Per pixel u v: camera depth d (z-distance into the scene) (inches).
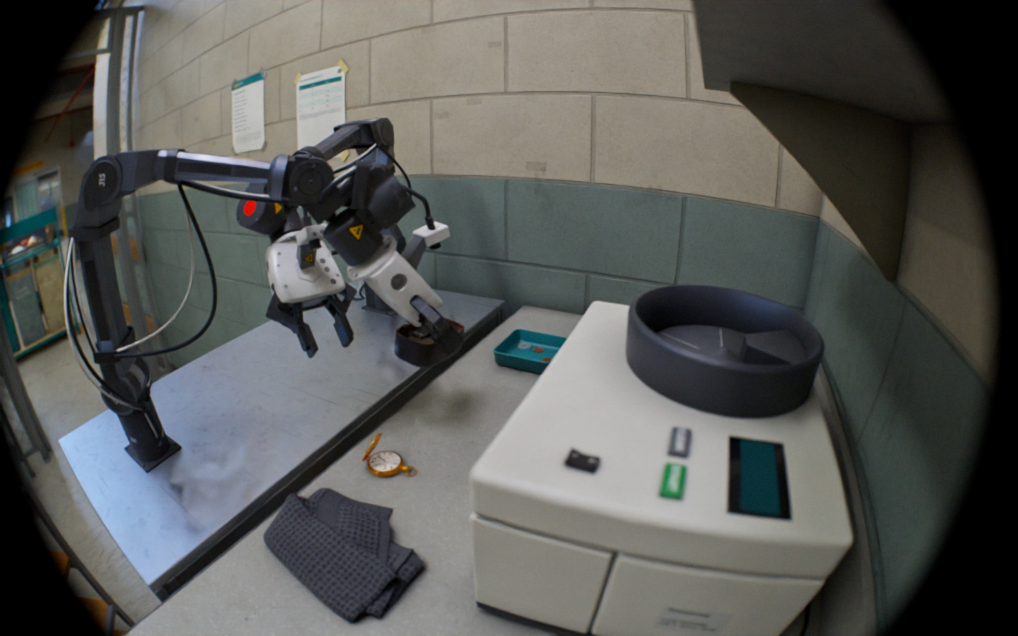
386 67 41.18
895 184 12.95
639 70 31.66
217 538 16.41
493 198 41.62
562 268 41.13
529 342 35.88
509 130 38.51
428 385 30.66
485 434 25.60
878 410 14.31
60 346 107.85
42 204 380.39
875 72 7.03
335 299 24.73
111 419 22.67
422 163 43.51
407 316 22.37
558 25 32.85
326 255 25.03
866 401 15.95
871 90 8.98
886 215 13.66
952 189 8.75
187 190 65.57
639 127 33.57
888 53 5.31
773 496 9.86
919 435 10.02
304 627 13.16
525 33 34.31
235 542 17.54
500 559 12.73
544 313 42.05
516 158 39.23
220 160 16.78
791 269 31.71
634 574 10.82
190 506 17.37
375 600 14.45
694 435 12.80
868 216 14.16
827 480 9.99
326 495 19.61
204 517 16.92
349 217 20.07
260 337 35.70
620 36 31.11
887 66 6.13
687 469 11.41
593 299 40.85
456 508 20.16
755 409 13.13
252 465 20.99
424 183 44.23
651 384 15.36
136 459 19.44
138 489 17.48
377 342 35.07
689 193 33.74
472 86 38.32
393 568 15.97
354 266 22.22
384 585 14.66
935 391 9.51
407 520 19.30
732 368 12.88
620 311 22.03
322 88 45.36
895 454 11.58
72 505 48.98
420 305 22.01
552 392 15.41
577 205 38.41
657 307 19.10
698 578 10.01
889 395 13.46
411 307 22.18
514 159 39.34
